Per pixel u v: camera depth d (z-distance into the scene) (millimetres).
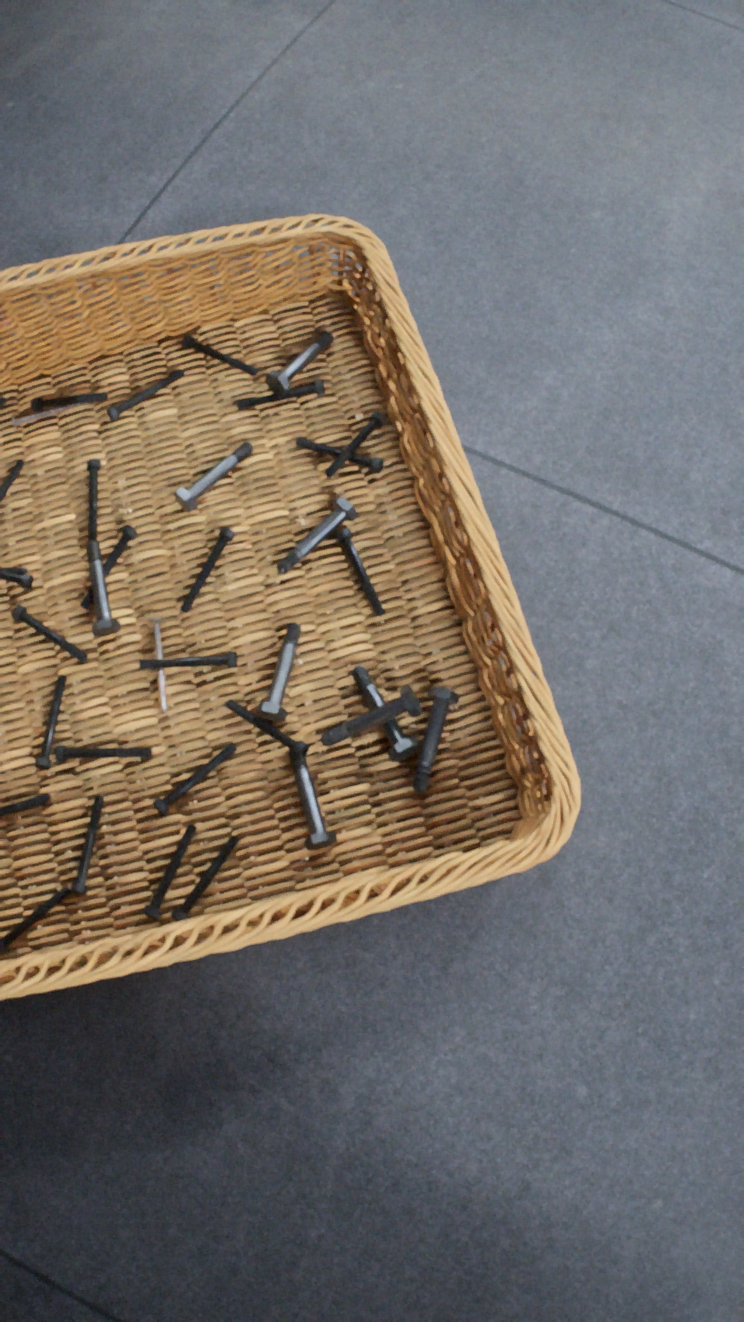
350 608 841
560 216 999
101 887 770
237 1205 703
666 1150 712
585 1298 672
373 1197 705
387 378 897
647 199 1009
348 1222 698
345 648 829
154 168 1031
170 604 844
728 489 893
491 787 792
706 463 902
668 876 784
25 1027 748
